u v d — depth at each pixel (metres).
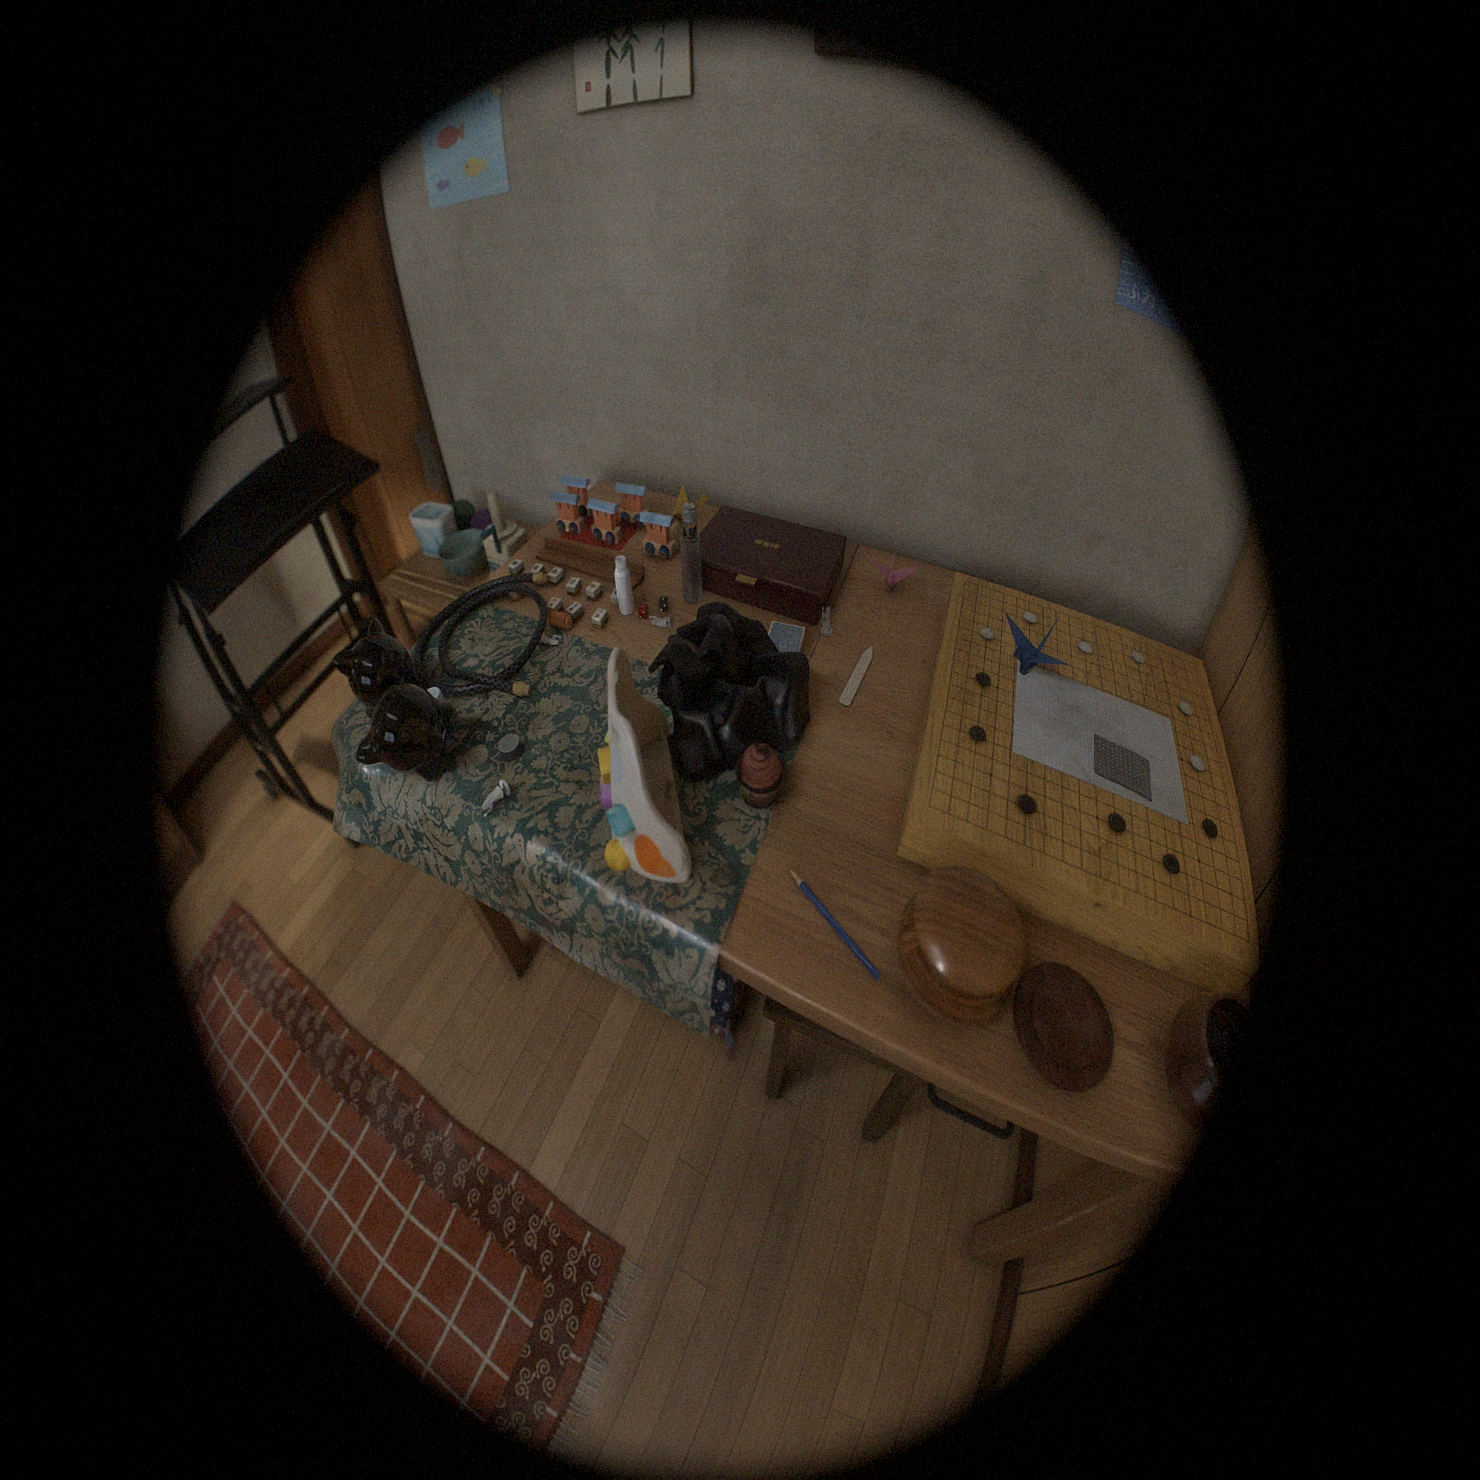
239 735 1.879
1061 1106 0.451
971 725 0.656
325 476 1.280
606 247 0.955
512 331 1.155
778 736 0.731
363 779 0.721
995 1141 1.075
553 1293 0.931
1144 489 0.764
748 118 0.733
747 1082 1.177
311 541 2.006
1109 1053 0.457
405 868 1.525
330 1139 1.072
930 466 0.923
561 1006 1.286
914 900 0.493
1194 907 0.491
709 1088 1.171
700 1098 1.159
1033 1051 0.466
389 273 1.183
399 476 2.324
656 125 0.791
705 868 0.616
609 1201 1.038
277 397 1.694
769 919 0.578
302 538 1.965
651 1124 1.128
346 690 2.021
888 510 1.006
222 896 1.451
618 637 0.884
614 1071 1.195
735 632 0.800
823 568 0.895
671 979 0.592
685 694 0.748
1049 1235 0.706
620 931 0.599
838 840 0.636
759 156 0.762
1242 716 0.658
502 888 0.686
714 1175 1.067
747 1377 0.854
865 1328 0.893
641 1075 1.190
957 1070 0.478
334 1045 1.203
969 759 0.623
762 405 1.005
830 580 0.904
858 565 1.003
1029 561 0.927
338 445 1.355
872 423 0.930
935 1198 1.020
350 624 2.268
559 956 1.363
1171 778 0.595
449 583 1.275
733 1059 1.208
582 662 0.845
